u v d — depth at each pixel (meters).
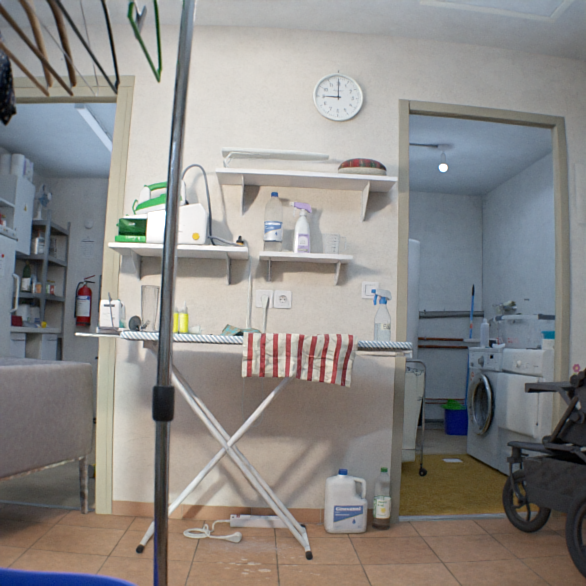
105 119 4.240
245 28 2.871
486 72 2.923
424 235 6.083
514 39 2.825
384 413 2.794
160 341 0.925
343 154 2.857
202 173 2.817
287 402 2.775
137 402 2.740
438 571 2.131
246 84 2.854
